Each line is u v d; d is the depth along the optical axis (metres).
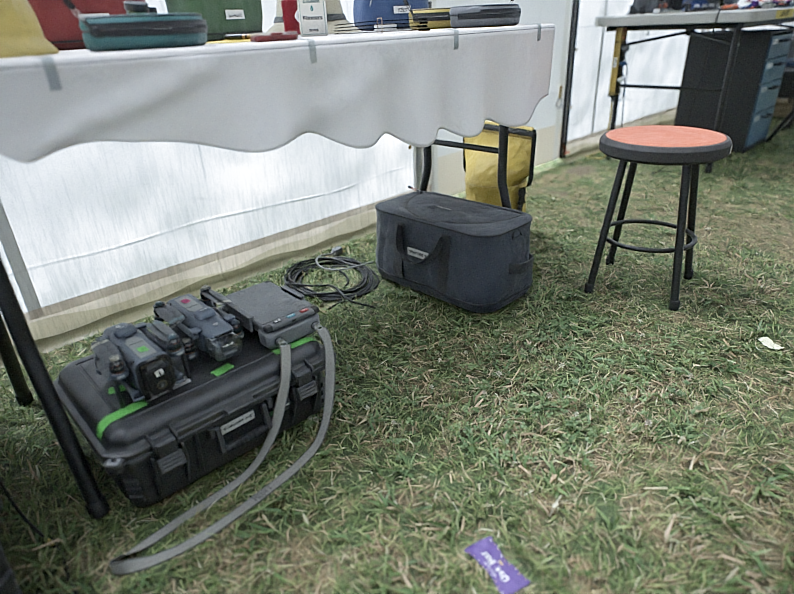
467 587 0.838
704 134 1.491
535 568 0.850
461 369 1.359
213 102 0.904
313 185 2.008
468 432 1.117
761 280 1.724
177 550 0.919
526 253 1.607
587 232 2.166
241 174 1.795
